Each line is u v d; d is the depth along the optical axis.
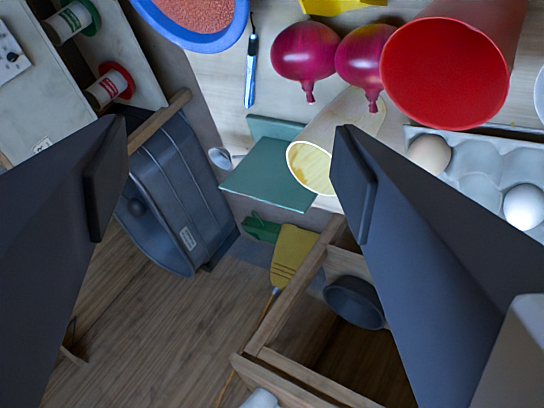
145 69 2.039
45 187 0.074
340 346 2.408
